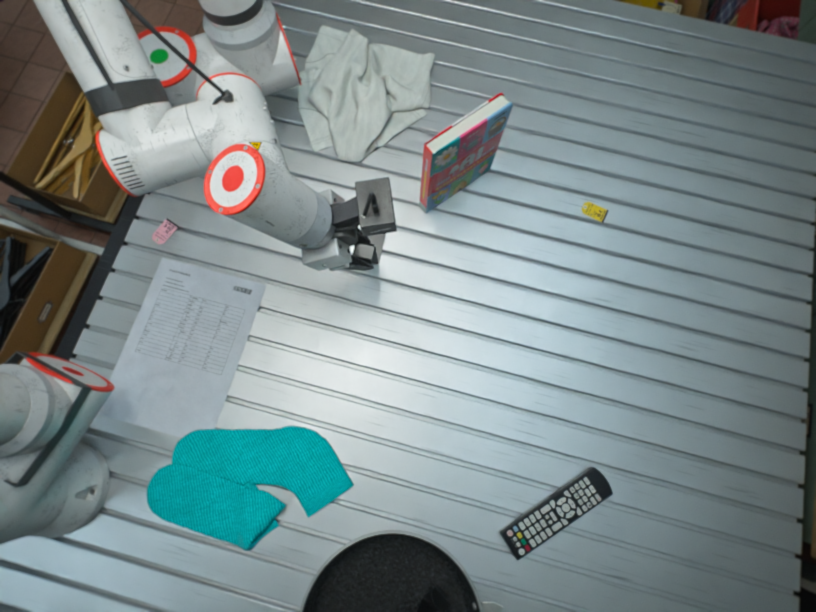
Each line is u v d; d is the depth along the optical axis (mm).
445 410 786
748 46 990
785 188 903
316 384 795
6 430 518
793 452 788
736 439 781
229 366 800
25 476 573
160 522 736
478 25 994
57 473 634
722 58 980
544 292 852
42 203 1560
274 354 807
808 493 829
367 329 820
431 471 761
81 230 1805
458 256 858
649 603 716
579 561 730
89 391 614
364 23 992
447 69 964
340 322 823
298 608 718
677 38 992
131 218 872
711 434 782
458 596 710
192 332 815
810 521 810
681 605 716
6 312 1528
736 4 1800
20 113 1934
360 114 891
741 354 818
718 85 973
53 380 586
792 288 851
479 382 799
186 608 706
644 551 746
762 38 995
